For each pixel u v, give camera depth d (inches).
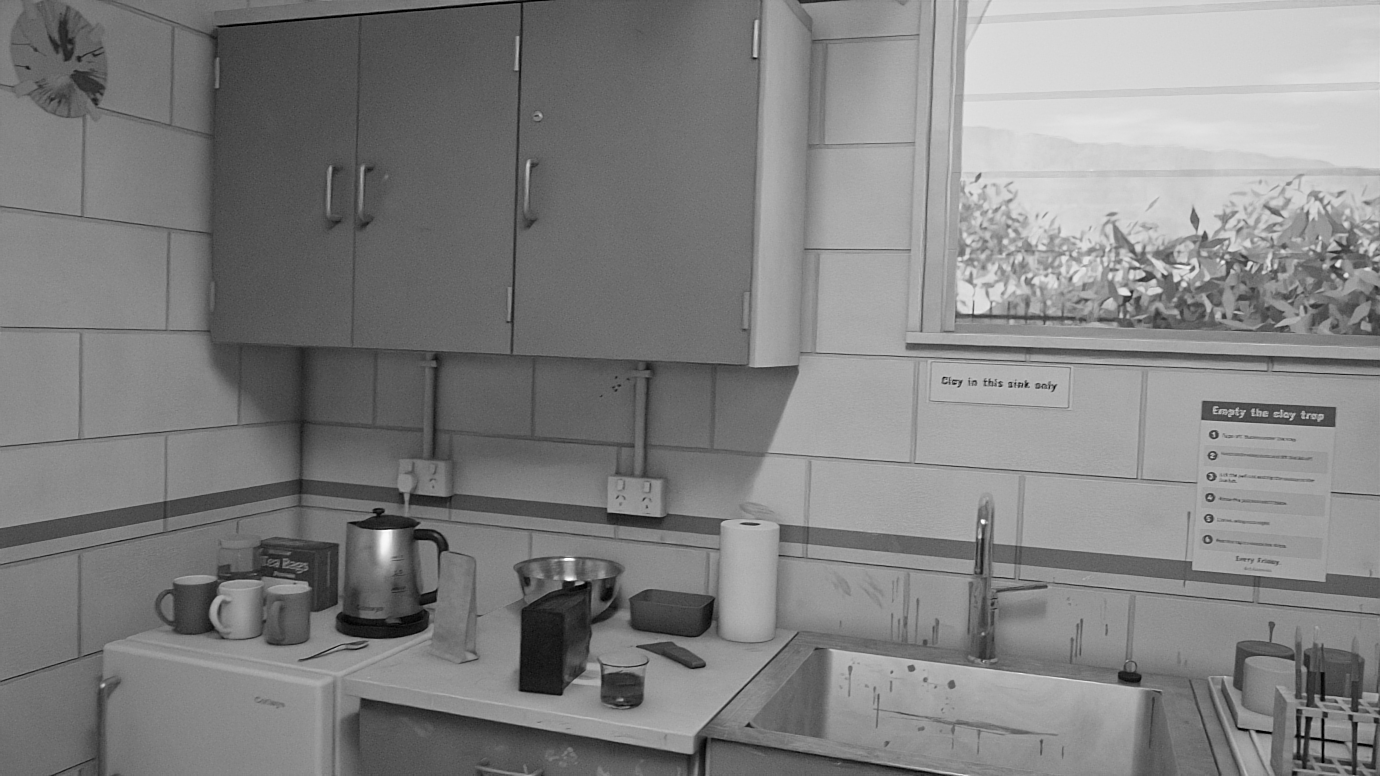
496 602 93.35
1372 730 62.10
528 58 75.79
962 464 80.04
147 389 82.64
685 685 70.23
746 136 70.76
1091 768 73.63
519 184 76.32
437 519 95.04
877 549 82.32
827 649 79.55
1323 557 72.28
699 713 65.08
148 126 81.45
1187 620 75.25
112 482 79.97
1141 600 76.22
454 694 66.84
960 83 81.99
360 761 70.15
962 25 81.61
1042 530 78.30
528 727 65.97
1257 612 73.76
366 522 82.23
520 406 91.98
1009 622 79.26
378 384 96.62
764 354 73.64
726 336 71.64
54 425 75.10
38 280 73.36
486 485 93.31
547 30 75.25
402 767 69.09
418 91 78.81
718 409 86.16
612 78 73.75
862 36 81.48
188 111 85.04
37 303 73.38
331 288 81.84
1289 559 72.97
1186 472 75.00
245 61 83.89
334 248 81.65
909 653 79.13
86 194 76.62
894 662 78.03
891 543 81.95
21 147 71.62
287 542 89.56
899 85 80.69
